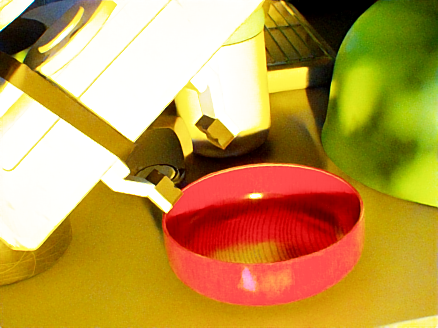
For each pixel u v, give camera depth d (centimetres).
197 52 40.9
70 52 37.0
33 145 38.8
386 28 54.0
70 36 37.6
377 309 42.1
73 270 49.4
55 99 37.6
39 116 38.6
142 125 40.6
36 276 49.2
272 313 43.0
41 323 44.5
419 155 50.8
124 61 39.5
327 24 91.8
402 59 51.5
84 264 49.9
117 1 38.7
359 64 54.8
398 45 52.2
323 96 71.2
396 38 52.6
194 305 44.6
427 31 51.2
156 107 40.7
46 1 87.8
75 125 38.6
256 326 42.1
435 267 44.9
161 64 40.3
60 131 38.9
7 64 37.5
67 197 39.7
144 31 39.6
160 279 47.4
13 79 36.4
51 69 37.5
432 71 49.7
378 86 52.6
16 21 51.1
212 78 42.4
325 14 95.8
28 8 94.2
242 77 58.0
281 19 93.8
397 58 51.8
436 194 50.6
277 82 72.2
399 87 51.2
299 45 84.3
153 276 47.8
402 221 50.1
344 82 56.5
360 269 45.8
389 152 52.5
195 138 60.6
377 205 52.3
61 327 44.0
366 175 54.5
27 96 37.4
